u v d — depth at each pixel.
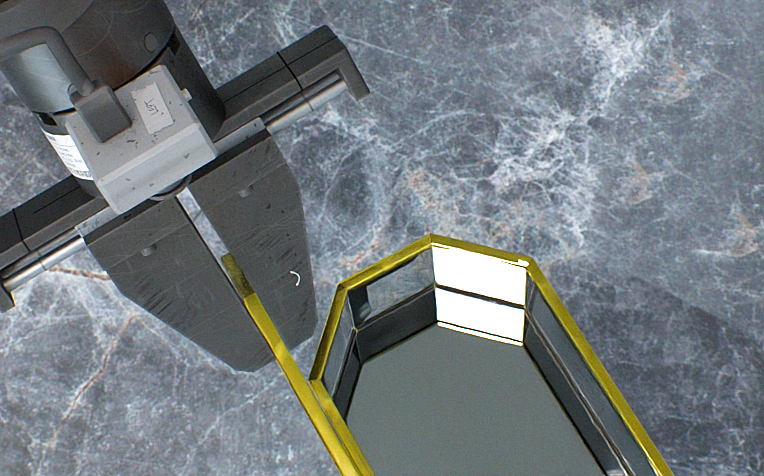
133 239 0.629
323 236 0.910
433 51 0.925
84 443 0.892
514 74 0.924
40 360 0.897
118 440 0.893
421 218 0.913
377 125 0.918
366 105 0.920
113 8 0.585
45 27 0.522
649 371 0.907
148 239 0.631
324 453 0.896
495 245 0.913
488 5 0.929
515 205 0.916
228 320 0.662
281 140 0.916
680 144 0.923
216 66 0.919
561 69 0.926
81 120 0.561
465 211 0.914
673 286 0.913
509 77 0.924
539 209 0.916
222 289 0.656
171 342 0.900
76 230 0.645
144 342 0.900
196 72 0.618
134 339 0.900
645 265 0.914
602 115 0.923
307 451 0.896
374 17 0.926
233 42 0.921
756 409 0.907
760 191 0.921
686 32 0.931
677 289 0.913
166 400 0.897
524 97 0.923
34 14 0.567
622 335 0.909
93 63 0.587
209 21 0.922
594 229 0.916
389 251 0.910
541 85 0.924
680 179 0.920
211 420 0.896
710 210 0.919
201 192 0.629
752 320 0.912
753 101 0.927
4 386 0.895
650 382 0.906
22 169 0.909
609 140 0.922
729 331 0.911
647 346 0.909
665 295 0.912
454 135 0.919
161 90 0.558
